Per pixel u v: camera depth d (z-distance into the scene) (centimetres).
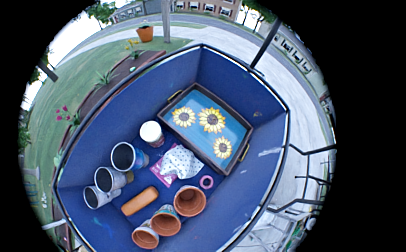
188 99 42.7
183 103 42.1
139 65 89.1
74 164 18.7
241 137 38.1
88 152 22.7
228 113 41.1
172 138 43.6
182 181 38.9
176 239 24.5
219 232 15.7
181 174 33.8
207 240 15.7
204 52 29.5
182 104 42.0
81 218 14.7
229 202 23.1
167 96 40.2
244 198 19.0
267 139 25.8
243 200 18.7
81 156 20.5
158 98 36.3
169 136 43.8
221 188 33.8
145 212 34.9
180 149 39.5
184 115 40.5
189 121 39.8
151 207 35.7
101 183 24.5
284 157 14.6
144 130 32.3
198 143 37.5
